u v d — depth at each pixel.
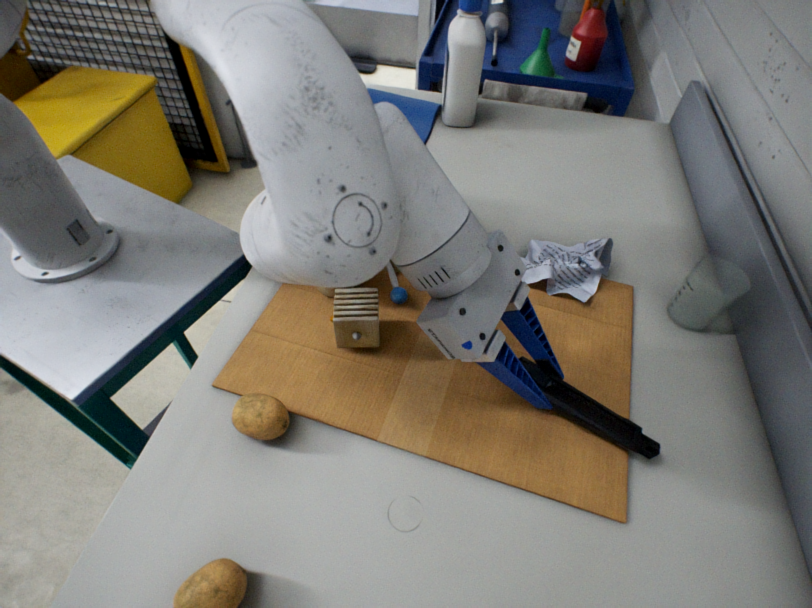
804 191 0.509
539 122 0.830
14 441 1.318
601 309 0.547
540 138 0.795
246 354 0.486
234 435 0.434
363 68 2.927
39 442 1.319
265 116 0.223
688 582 0.372
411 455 0.429
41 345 0.532
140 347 0.544
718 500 0.414
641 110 1.116
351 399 0.458
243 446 0.427
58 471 1.270
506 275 0.403
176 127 2.104
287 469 0.416
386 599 0.355
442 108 0.803
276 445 0.429
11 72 1.677
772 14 0.632
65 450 1.308
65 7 1.770
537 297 0.555
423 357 0.493
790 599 0.367
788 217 0.527
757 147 0.611
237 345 0.498
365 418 0.445
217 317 1.630
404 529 0.388
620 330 0.528
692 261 0.614
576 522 0.397
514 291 0.409
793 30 0.580
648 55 1.135
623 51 1.090
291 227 0.236
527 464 0.423
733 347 0.525
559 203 0.681
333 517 0.391
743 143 0.646
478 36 0.697
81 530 1.179
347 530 0.385
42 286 0.587
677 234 0.648
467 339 0.362
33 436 1.330
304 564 0.368
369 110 0.251
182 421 0.440
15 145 0.487
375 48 2.903
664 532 0.395
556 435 0.443
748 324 0.515
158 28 1.763
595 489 0.411
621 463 0.428
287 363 0.481
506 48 1.130
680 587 0.369
